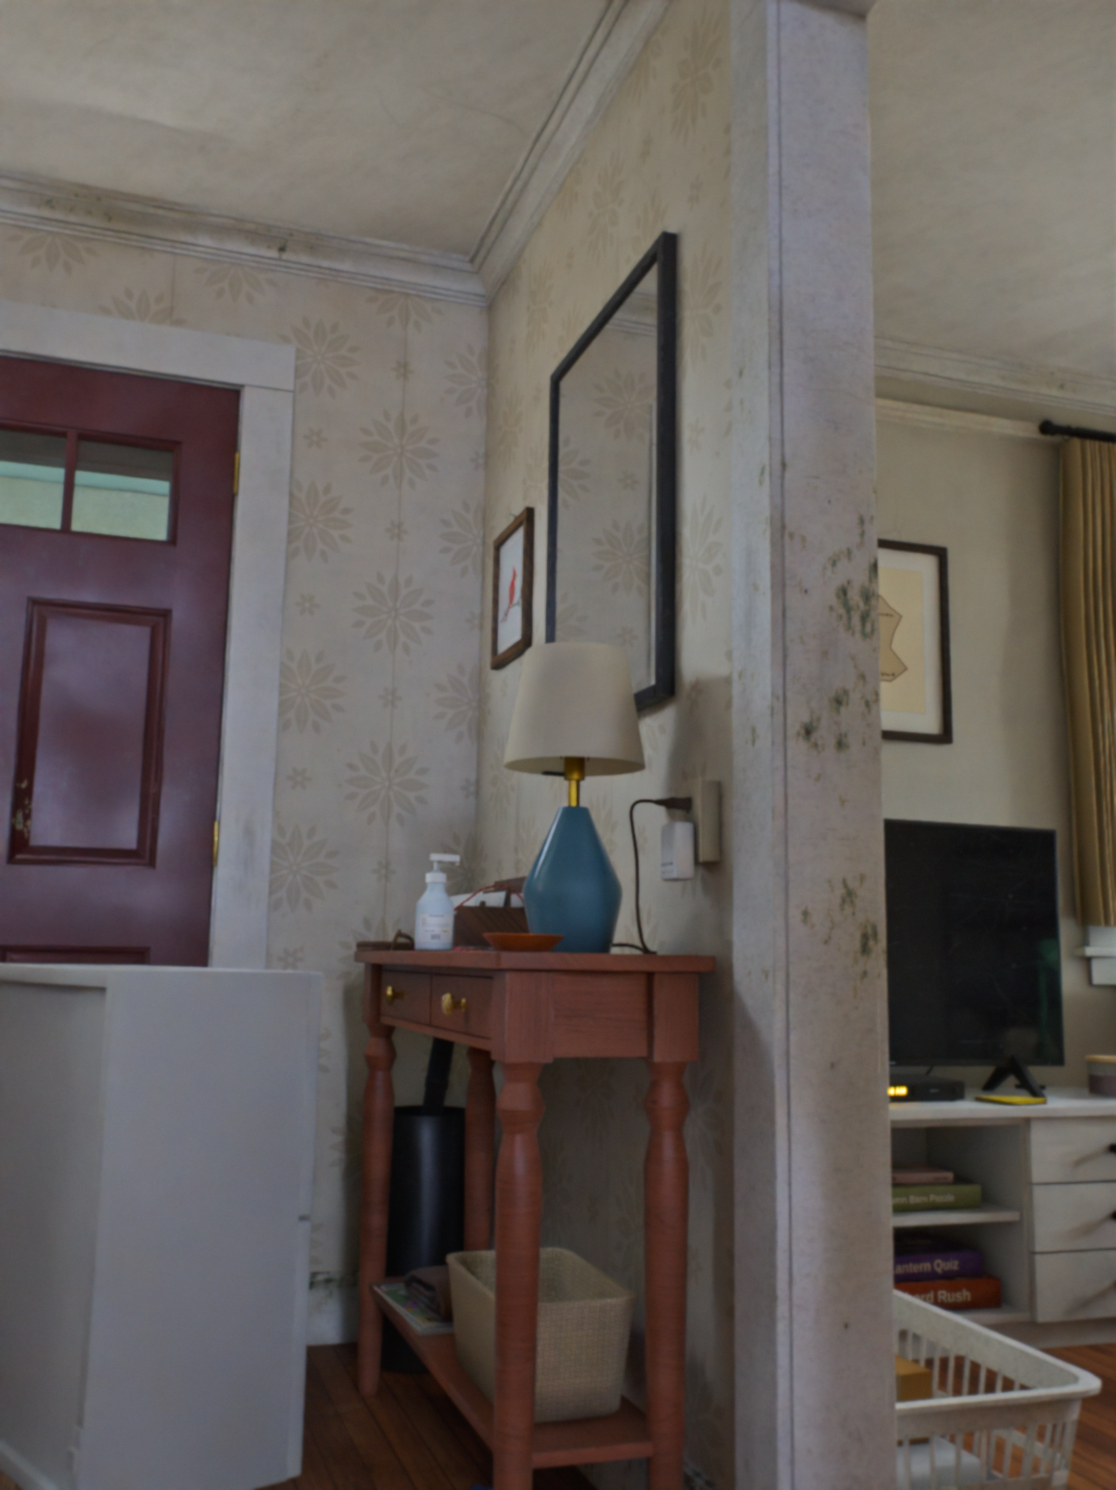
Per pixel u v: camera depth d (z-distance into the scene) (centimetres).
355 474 303.4
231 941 278.5
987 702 348.7
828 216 175.9
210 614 288.6
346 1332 274.8
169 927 276.7
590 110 249.6
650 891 200.9
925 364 355.5
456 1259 199.1
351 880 290.0
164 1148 194.9
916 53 239.9
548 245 275.2
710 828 178.5
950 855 310.2
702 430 193.7
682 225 206.2
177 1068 197.5
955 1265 283.0
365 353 308.3
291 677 292.2
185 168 279.3
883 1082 161.0
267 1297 202.9
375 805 294.0
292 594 294.8
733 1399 165.0
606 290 238.4
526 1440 159.6
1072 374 365.6
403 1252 258.6
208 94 255.1
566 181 266.1
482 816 294.9
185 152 273.7
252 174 281.0
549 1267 203.6
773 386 170.2
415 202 290.3
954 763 342.9
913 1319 219.6
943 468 355.0
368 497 303.6
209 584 289.4
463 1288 189.3
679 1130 171.6
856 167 178.5
